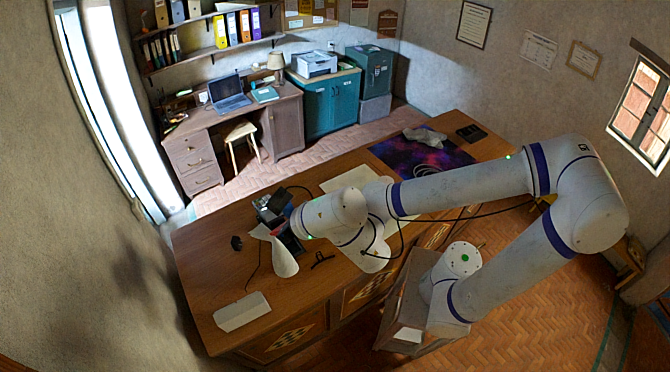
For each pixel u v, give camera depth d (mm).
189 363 602
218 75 2318
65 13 658
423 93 3599
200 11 1611
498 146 1620
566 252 365
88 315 275
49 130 312
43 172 271
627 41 1016
